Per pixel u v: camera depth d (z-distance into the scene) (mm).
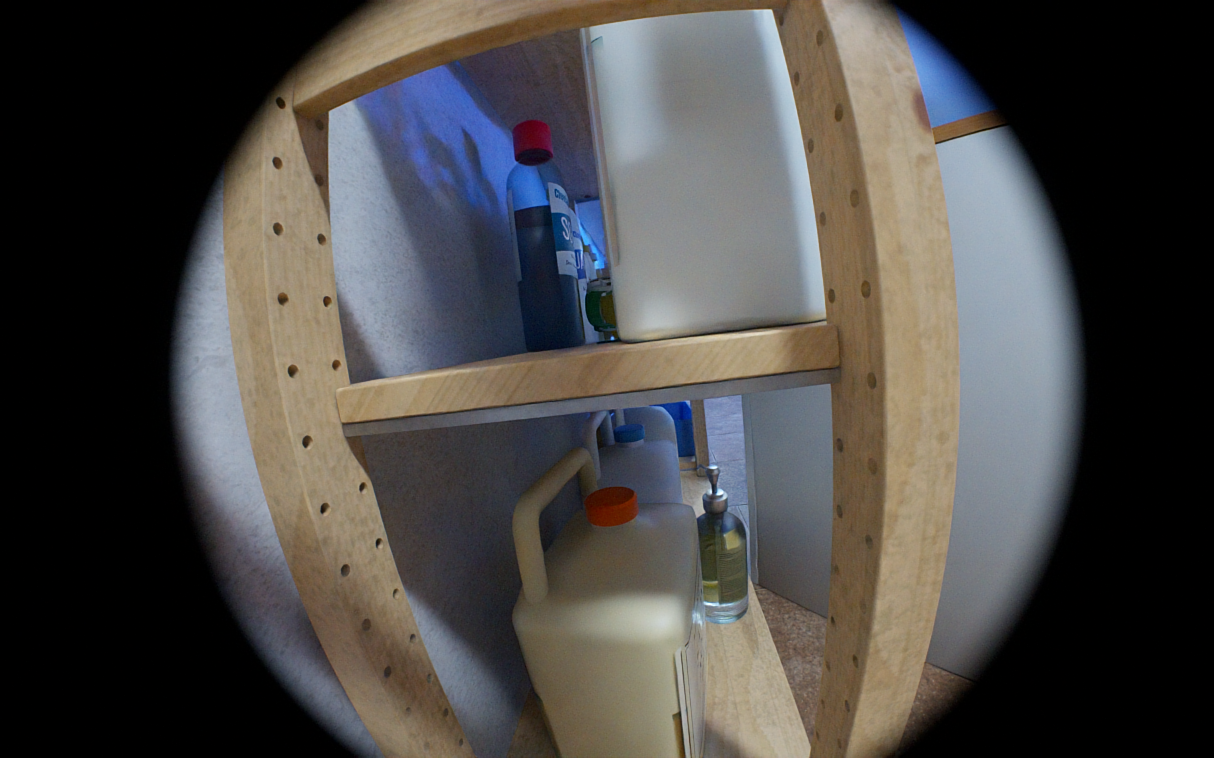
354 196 233
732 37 168
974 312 377
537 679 238
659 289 189
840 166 120
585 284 586
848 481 147
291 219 139
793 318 188
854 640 141
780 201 179
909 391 115
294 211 140
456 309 380
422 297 319
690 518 339
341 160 218
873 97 102
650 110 177
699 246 185
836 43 101
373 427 163
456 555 320
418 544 270
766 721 306
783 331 144
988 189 333
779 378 147
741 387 148
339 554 150
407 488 269
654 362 149
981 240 354
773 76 170
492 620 360
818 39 110
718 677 374
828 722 163
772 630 623
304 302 148
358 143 234
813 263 182
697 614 284
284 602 147
